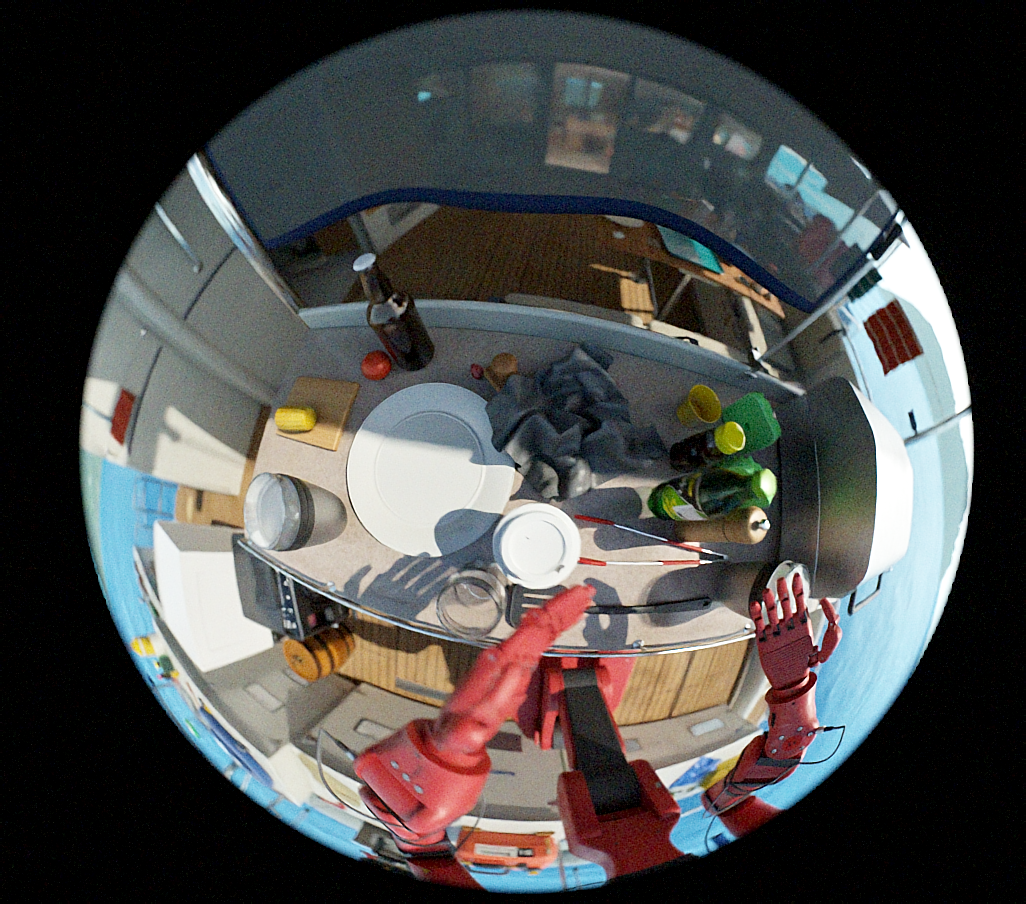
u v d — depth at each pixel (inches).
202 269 14.77
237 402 44.33
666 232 33.75
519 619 13.74
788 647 6.05
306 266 67.37
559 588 14.34
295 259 67.64
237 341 31.77
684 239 33.68
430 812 2.04
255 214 6.14
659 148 5.47
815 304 8.37
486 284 64.48
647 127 4.48
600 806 6.48
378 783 2.70
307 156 4.47
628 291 65.74
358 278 66.19
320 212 8.69
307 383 16.88
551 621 6.90
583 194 8.48
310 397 16.57
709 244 9.45
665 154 5.70
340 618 30.55
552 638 7.73
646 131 4.71
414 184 8.74
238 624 22.94
